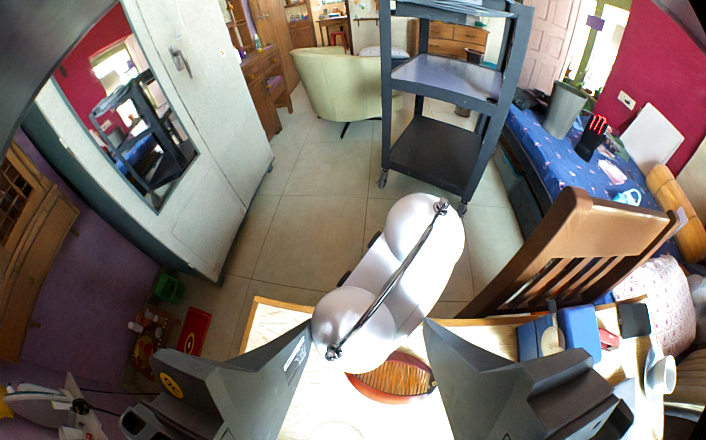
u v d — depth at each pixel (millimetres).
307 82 1399
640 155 533
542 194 749
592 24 889
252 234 1270
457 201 1207
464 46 1692
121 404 482
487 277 910
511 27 662
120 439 284
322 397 231
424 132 1340
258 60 1370
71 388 228
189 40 604
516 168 1030
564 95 620
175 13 483
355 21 2038
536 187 796
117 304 753
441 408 199
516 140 952
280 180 1524
